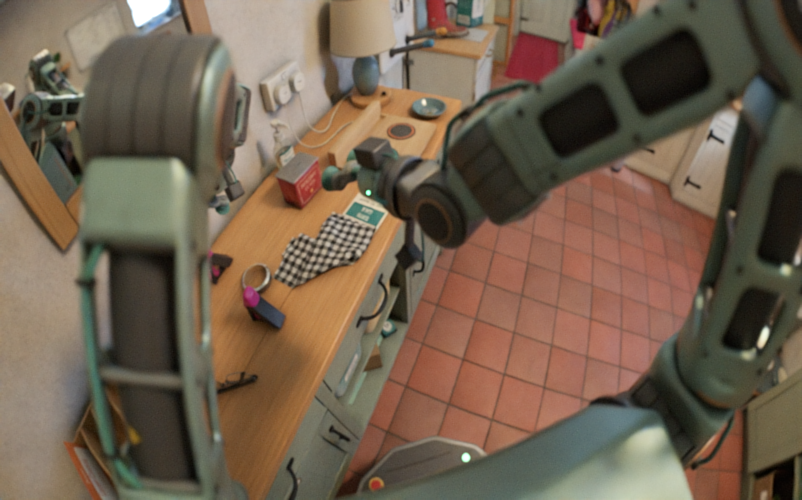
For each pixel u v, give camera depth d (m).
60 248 0.363
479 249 1.732
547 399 1.235
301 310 0.646
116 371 0.125
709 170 1.603
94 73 0.100
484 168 0.235
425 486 0.192
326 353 0.590
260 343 0.603
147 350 0.136
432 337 1.450
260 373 0.565
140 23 0.392
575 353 1.347
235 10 0.610
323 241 0.730
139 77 0.114
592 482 0.156
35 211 0.286
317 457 0.739
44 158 0.291
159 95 0.119
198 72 0.128
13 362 0.253
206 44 0.133
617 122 0.158
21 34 0.168
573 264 1.641
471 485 0.182
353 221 0.782
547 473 0.170
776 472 0.527
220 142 0.160
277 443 0.487
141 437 0.130
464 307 1.532
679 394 0.181
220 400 0.528
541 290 1.560
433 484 0.192
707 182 1.666
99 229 0.115
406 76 1.747
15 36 0.158
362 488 0.869
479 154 0.233
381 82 1.482
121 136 0.116
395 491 0.193
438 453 0.931
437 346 1.423
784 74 0.056
